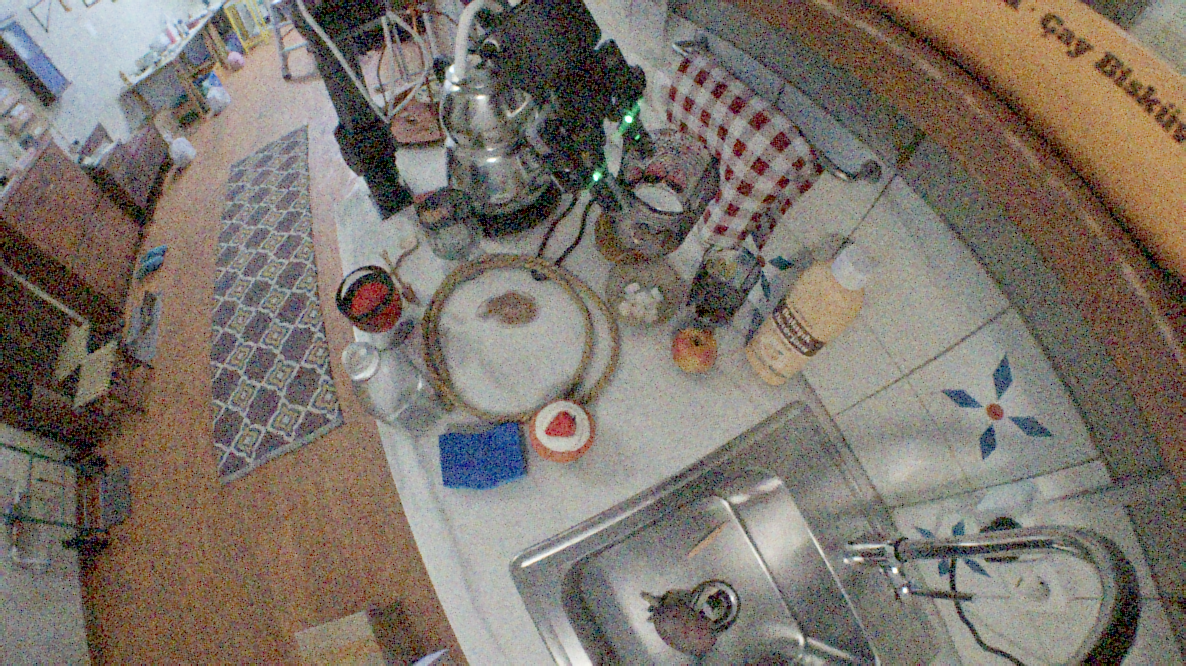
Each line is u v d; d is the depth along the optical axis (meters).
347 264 0.610
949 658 0.331
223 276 1.730
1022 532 0.190
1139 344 0.052
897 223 0.296
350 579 1.151
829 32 0.111
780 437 0.483
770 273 0.502
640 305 0.546
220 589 1.077
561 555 0.425
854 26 0.100
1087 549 0.121
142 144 1.894
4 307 0.866
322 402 1.428
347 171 2.057
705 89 0.365
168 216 2.029
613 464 0.474
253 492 1.262
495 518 0.445
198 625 0.995
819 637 0.466
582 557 0.424
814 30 0.116
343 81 0.413
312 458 1.336
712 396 0.511
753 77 0.365
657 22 0.445
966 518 0.307
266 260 1.767
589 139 0.254
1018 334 0.216
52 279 1.153
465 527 0.439
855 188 0.323
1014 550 0.192
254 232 1.868
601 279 0.590
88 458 1.243
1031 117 0.073
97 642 0.831
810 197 0.382
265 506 1.242
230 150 2.322
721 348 0.541
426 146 0.808
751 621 0.525
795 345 0.424
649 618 0.512
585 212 0.641
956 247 0.248
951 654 0.334
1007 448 0.247
